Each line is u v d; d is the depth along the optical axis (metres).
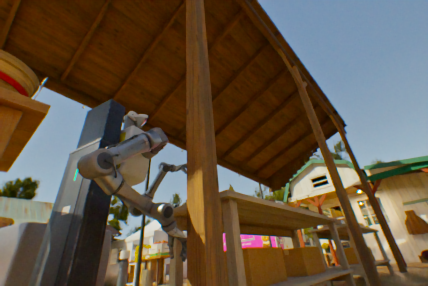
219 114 4.647
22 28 2.801
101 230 0.878
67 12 2.806
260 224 2.057
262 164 6.397
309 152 6.384
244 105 4.646
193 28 1.427
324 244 7.075
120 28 3.081
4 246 1.421
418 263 5.599
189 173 0.933
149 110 4.132
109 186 0.817
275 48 3.598
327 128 5.996
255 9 3.370
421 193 6.193
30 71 0.773
